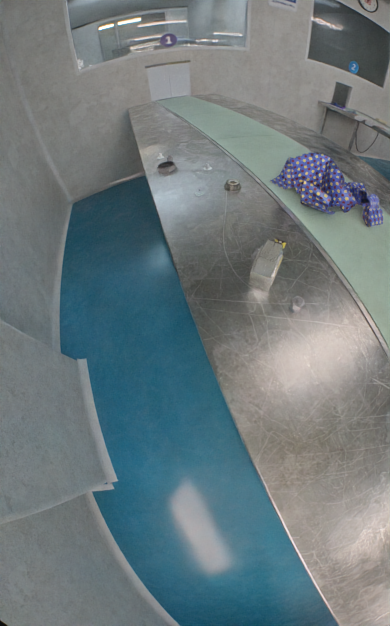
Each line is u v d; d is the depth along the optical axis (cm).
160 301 118.6
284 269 33.3
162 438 85.9
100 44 132.0
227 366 26.4
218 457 82.4
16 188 80.4
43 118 87.5
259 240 36.1
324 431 22.3
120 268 130.0
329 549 13.7
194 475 78.1
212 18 107.3
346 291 31.5
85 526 50.6
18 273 82.4
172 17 125.7
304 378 25.5
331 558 12.8
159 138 63.8
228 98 114.3
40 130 95.0
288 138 63.4
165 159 52.9
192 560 54.3
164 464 80.0
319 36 139.2
